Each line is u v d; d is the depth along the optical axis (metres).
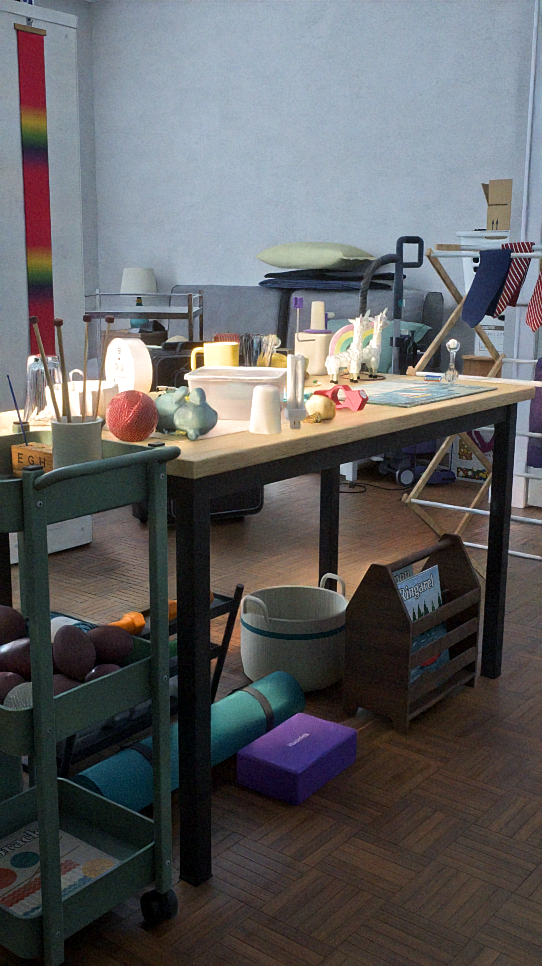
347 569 3.469
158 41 6.421
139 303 6.624
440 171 5.371
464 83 5.207
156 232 6.703
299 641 2.425
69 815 1.766
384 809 1.949
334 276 5.596
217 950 1.547
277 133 5.975
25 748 1.341
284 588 2.670
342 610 2.589
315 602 2.667
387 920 1.620
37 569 1.285
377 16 5.448
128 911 1.638
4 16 3.139
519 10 4.969
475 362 4.942
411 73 5.381
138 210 6.771
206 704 1.653
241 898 1.673
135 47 6.548
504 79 5.073
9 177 3.236
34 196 3.313
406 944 1.564
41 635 1.306
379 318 2.533
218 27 6.113
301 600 2.678
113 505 1.403
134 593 3.201
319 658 2.447
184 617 1.611
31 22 3.201
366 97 5.571
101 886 1.493
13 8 3.156
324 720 2.155
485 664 2.569
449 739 2.237
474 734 2.262
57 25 3.299
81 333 3.563
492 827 1.890
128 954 1.536
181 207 6.532
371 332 2.549
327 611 2.650
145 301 6.870
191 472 1.507
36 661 1.311
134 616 2.050
